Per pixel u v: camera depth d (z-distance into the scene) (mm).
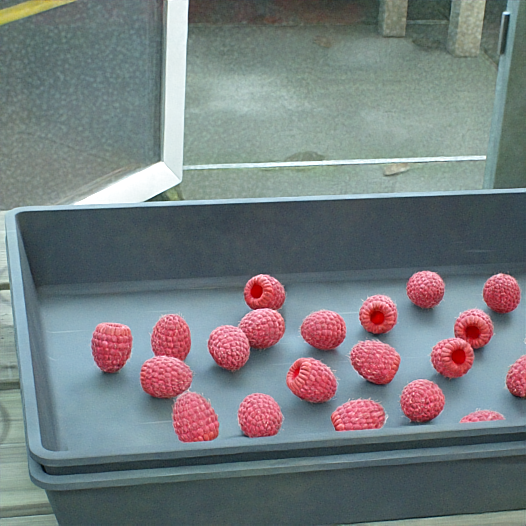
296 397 737
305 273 852
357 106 2159
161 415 716
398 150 2014
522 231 876
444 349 747
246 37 2420
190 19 2490
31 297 769
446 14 2612
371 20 2540
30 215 810
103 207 818
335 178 1915
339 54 2367
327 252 852
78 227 817
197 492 630
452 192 863
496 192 866
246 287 805
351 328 804
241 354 745
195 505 636
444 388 753
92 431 700
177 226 829
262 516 651
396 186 1903
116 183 1727
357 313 820
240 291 835
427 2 2656
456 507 674
